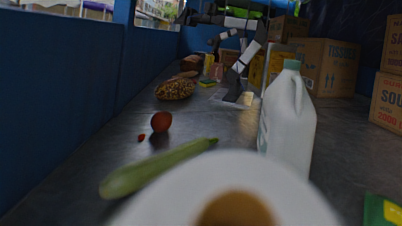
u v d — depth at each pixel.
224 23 0.827
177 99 0.727
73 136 0.348
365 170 0.438
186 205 0.083
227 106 0.728
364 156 0.500
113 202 0.273
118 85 0.517
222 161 0.117
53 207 0.254
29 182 0.262
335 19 1.634
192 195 0.089
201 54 1.560
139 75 0.705
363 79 1.318
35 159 0.267
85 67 0.357
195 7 1.917
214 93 0.872
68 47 0.303
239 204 0.096
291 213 0.087
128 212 0.077
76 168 0.326
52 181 0.294
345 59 1.118
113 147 0.394
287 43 1.523
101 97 0.435
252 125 0.592
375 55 1.225
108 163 0.348
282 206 0.090
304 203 0.094
